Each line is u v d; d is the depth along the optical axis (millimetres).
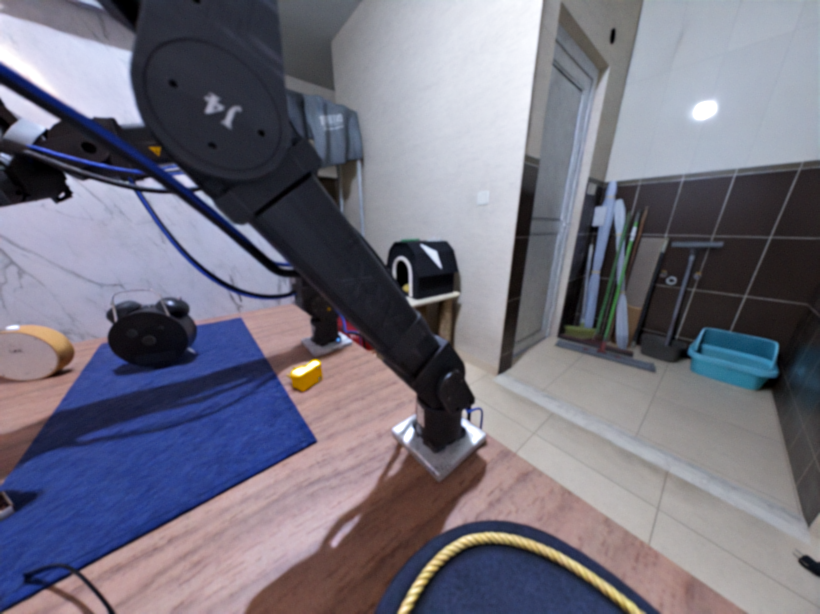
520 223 1502
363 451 326
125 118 594
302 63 2892
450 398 270
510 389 1656
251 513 255
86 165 306
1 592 197
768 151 1585
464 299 1879
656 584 205
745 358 1796
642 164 2026
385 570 213
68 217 575
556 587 135
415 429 340
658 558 221
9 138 265
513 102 1344
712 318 1903
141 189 305
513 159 1403
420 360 250
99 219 604
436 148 1799
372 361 541
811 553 829
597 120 1880
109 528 239
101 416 378
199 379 470
